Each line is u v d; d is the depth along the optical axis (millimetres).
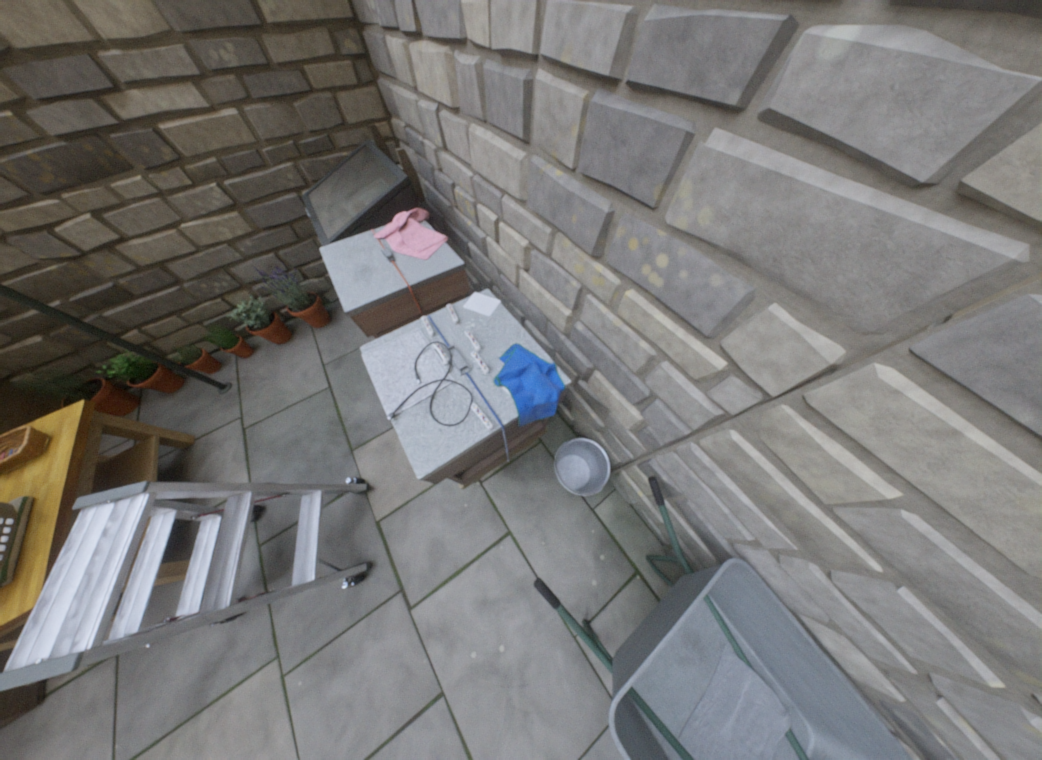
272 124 1184
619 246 603
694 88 341
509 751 873
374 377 697
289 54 1059
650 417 823
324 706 915
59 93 810
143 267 1269
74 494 857
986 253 221
